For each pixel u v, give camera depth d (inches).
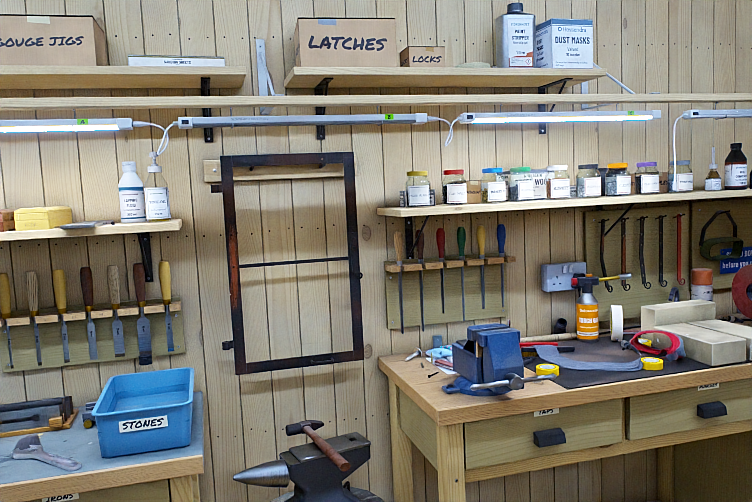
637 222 83.51
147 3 65.72
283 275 72.07
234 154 69.43
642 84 82.65
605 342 76.97
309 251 72.64
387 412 76.98
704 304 75.73
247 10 68.62
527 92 78.30
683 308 74.87
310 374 73.95
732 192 76.64
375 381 76.21
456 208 67.06
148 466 51.69
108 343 67.09
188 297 69.44
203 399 70.85
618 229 82.81
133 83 63.23
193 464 52.66
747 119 87.71
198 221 69.02
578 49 72.47
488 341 57.10
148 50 66.14
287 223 71.67
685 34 83.77
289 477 61.17
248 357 71.81
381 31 64.98
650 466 88.40
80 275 64.16
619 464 86.94
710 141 86.35
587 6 79.50
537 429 60.62
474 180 73.35
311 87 70.83
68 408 62.35
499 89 77.25
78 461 52.85
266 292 71.76
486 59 76.45
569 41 72.05
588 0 79.47
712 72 85.46
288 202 71.50
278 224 71.41
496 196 68.90
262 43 69.05
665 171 84.79
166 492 53.19
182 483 53.61
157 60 59.96
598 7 79.93
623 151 82.76
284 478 60.97
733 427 68.05
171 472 52.23
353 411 75.78
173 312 68.62
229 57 68.40
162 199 60.94
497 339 57.30
